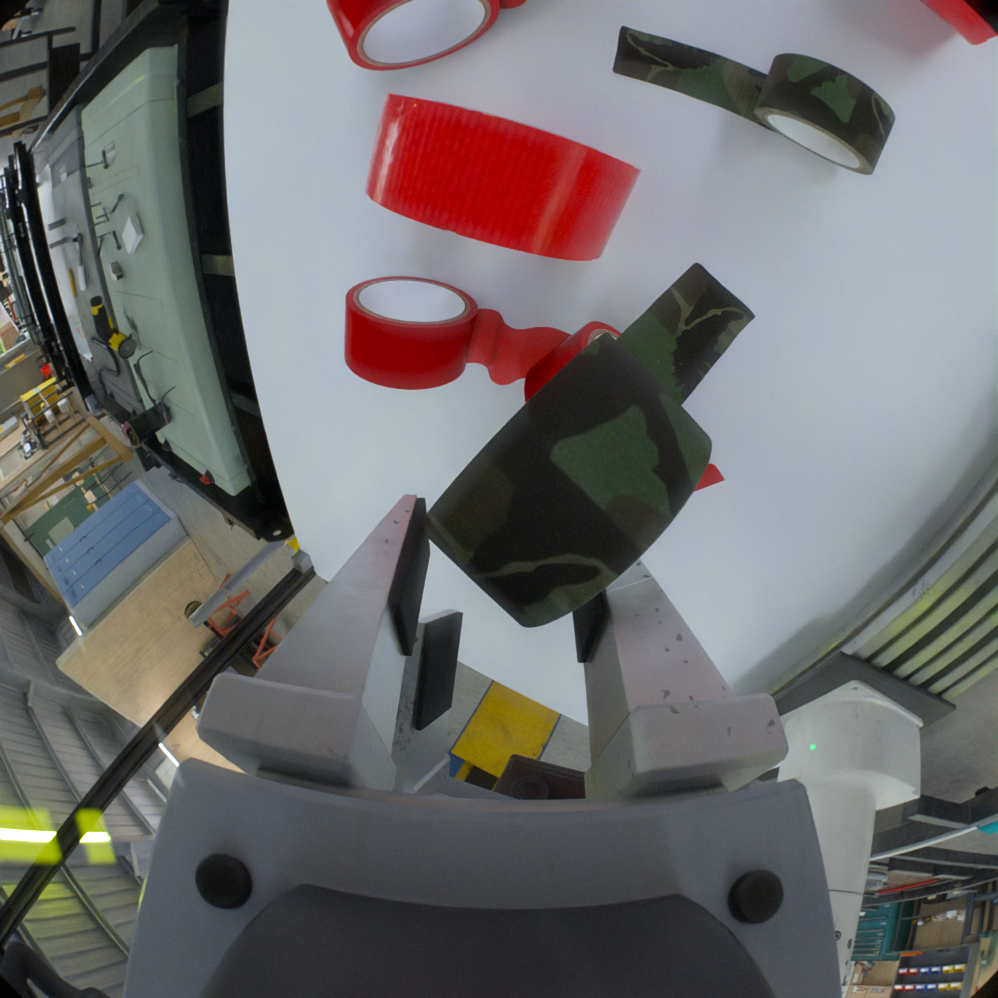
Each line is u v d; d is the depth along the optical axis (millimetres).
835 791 234
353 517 571
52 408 5356
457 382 352
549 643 528
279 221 325
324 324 381
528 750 1273
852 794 223
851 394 205
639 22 130
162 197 615
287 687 55
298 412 489
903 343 169
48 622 5389
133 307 903
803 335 204
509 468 71
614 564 72
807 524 271
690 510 318
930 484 199
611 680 70
